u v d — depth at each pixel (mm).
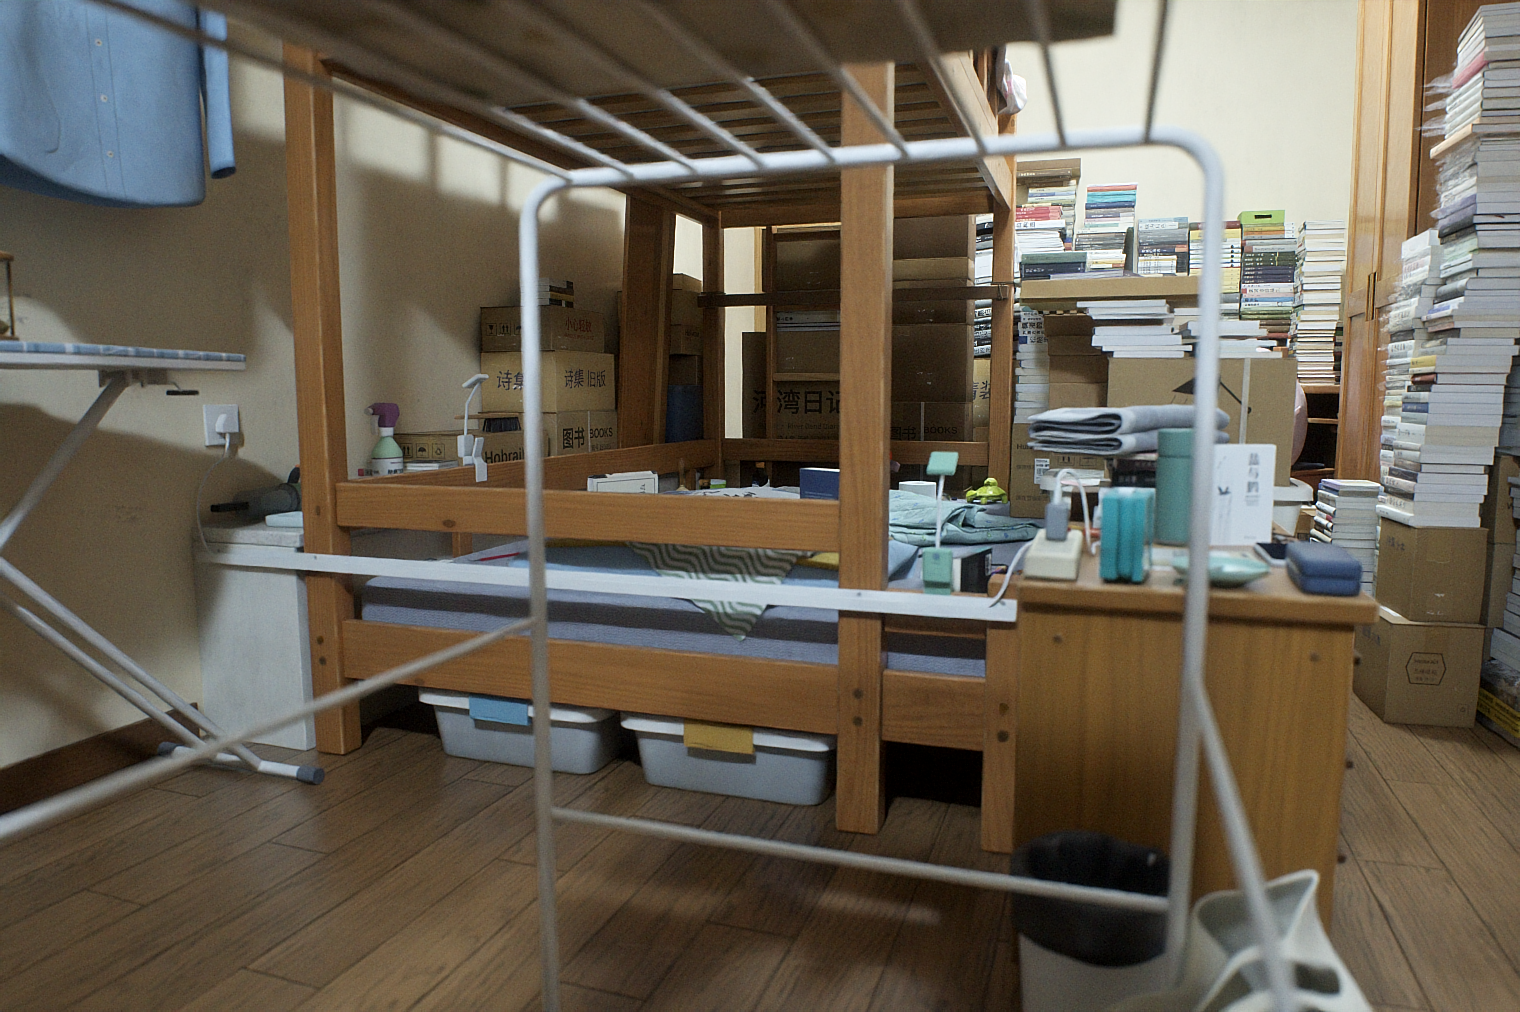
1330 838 1115
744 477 3998
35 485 1504
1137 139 754
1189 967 802
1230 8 4403
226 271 2105
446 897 1422
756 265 5212
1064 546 1238
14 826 499
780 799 1750
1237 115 4443
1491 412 2089
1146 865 1103
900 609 1547
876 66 1488
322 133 1861
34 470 1731
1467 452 2113
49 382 1751
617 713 1942
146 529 1948
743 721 1695
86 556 1830
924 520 2477
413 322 2689
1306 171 4376
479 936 1319
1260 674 1122
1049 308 2410
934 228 3650
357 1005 1163
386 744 2049
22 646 1720
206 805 1733
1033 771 1219
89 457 1829
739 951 1286
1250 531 1460
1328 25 4284
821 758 1718
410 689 2310
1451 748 2000
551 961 1018
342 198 2419
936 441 3597
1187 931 812
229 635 2041
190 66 1738
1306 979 856
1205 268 749
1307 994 681
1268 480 1452
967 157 800
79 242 1792
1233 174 4475
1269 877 1142
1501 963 1231
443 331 2813
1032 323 2928
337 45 546
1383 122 2873
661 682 1739
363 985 1204
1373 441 2928
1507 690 2028
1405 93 2680
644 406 3417
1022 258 2914
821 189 3383
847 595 1589
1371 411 2949
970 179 3219
